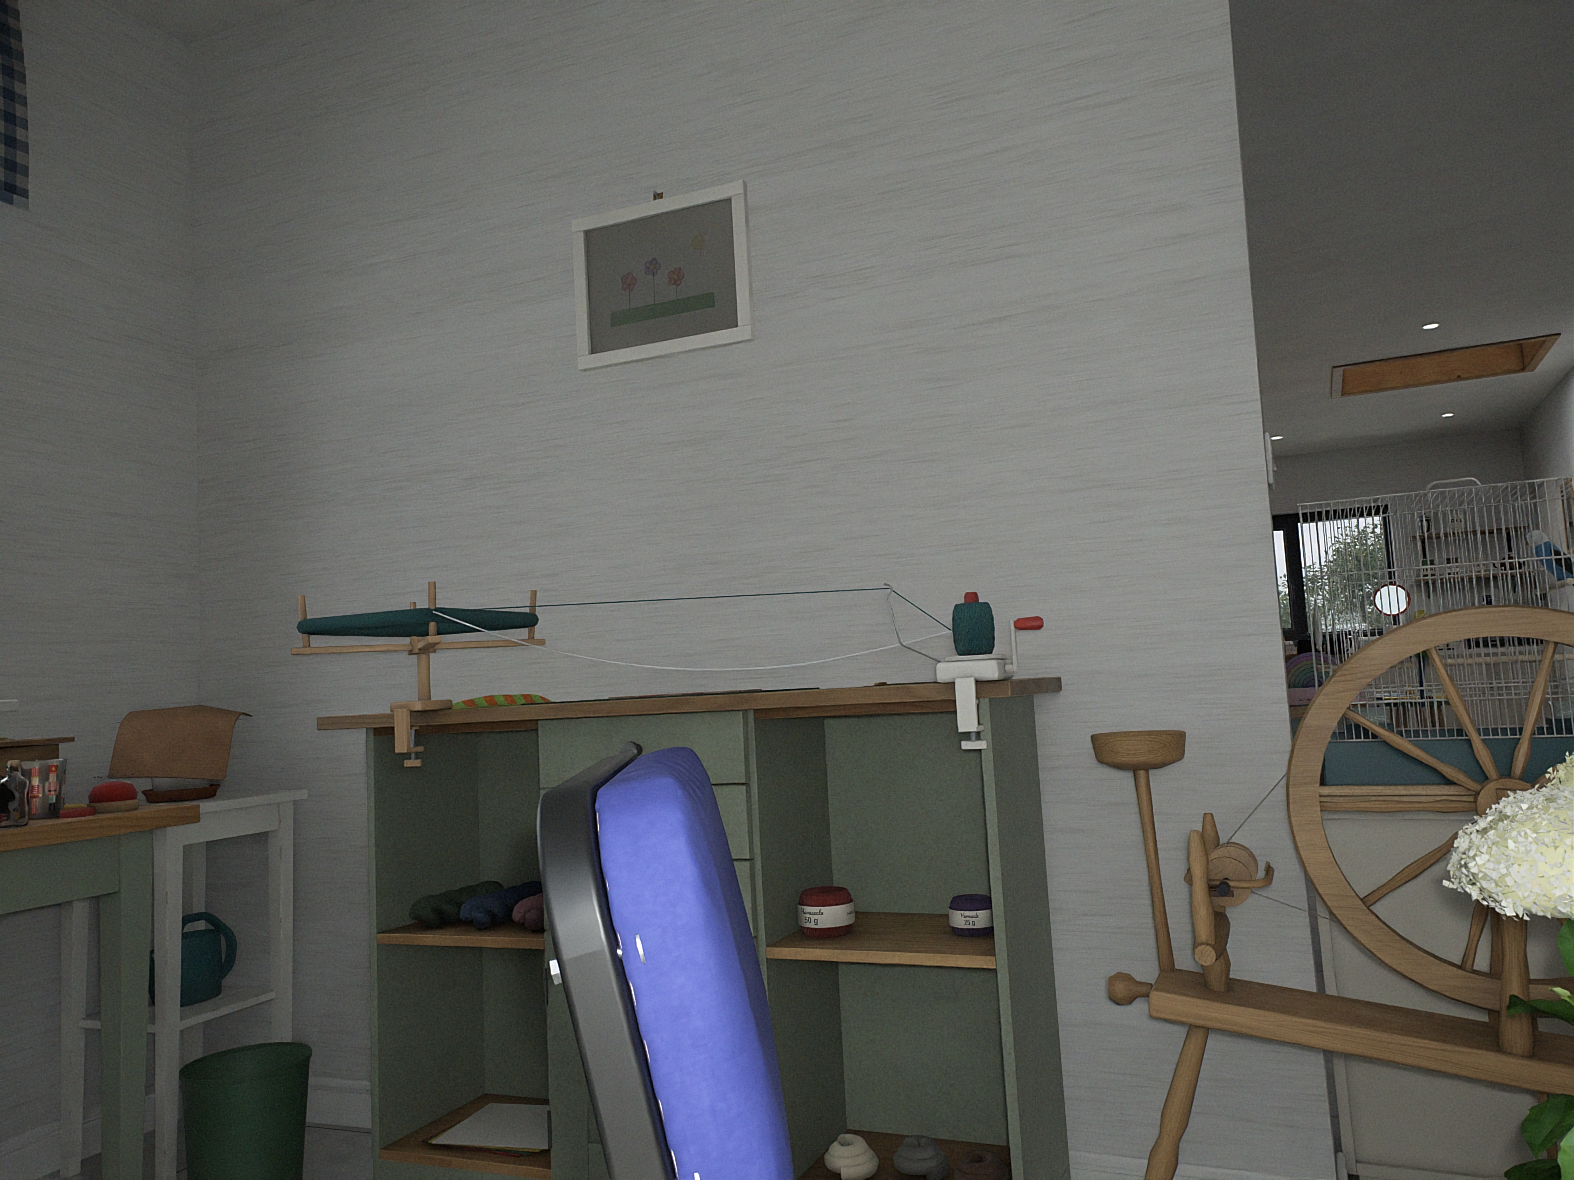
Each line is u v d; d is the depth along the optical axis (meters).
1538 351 6.889
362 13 2.829
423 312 2.709
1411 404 8.189
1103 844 2.049
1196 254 2.046
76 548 2.658
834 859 2.215
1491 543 9.333
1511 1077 1.474
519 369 2.595
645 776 0.591
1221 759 1.982
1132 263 2.087
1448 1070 1.500
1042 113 2.167
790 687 2.297
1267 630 1.966
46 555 2.596
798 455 2.319
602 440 2.500
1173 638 2.023
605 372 2.507
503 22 2.664
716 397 2.398
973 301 2.197
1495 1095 1.923
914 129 2.263
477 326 2.646
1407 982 1.978
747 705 1.892
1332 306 5.815
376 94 2.799
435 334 2.692
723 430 2.388
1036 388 2.141
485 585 2.597
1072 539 2.100
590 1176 2.011
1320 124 3.845
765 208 2.379
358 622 2.015
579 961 0.514
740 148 2.410
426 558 2.665
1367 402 8.041
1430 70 3.545
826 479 2.293
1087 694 2.074
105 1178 2.042
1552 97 3.774
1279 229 4.742
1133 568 2.056
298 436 2.836
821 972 2.130
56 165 2.701
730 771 1.953
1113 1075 2.022
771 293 2.363
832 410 2.296
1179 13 2.082
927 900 2.141
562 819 0.547
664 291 2.451
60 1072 2.538
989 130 2.205
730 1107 0.518
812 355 2.320
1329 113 3.773
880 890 2.177
